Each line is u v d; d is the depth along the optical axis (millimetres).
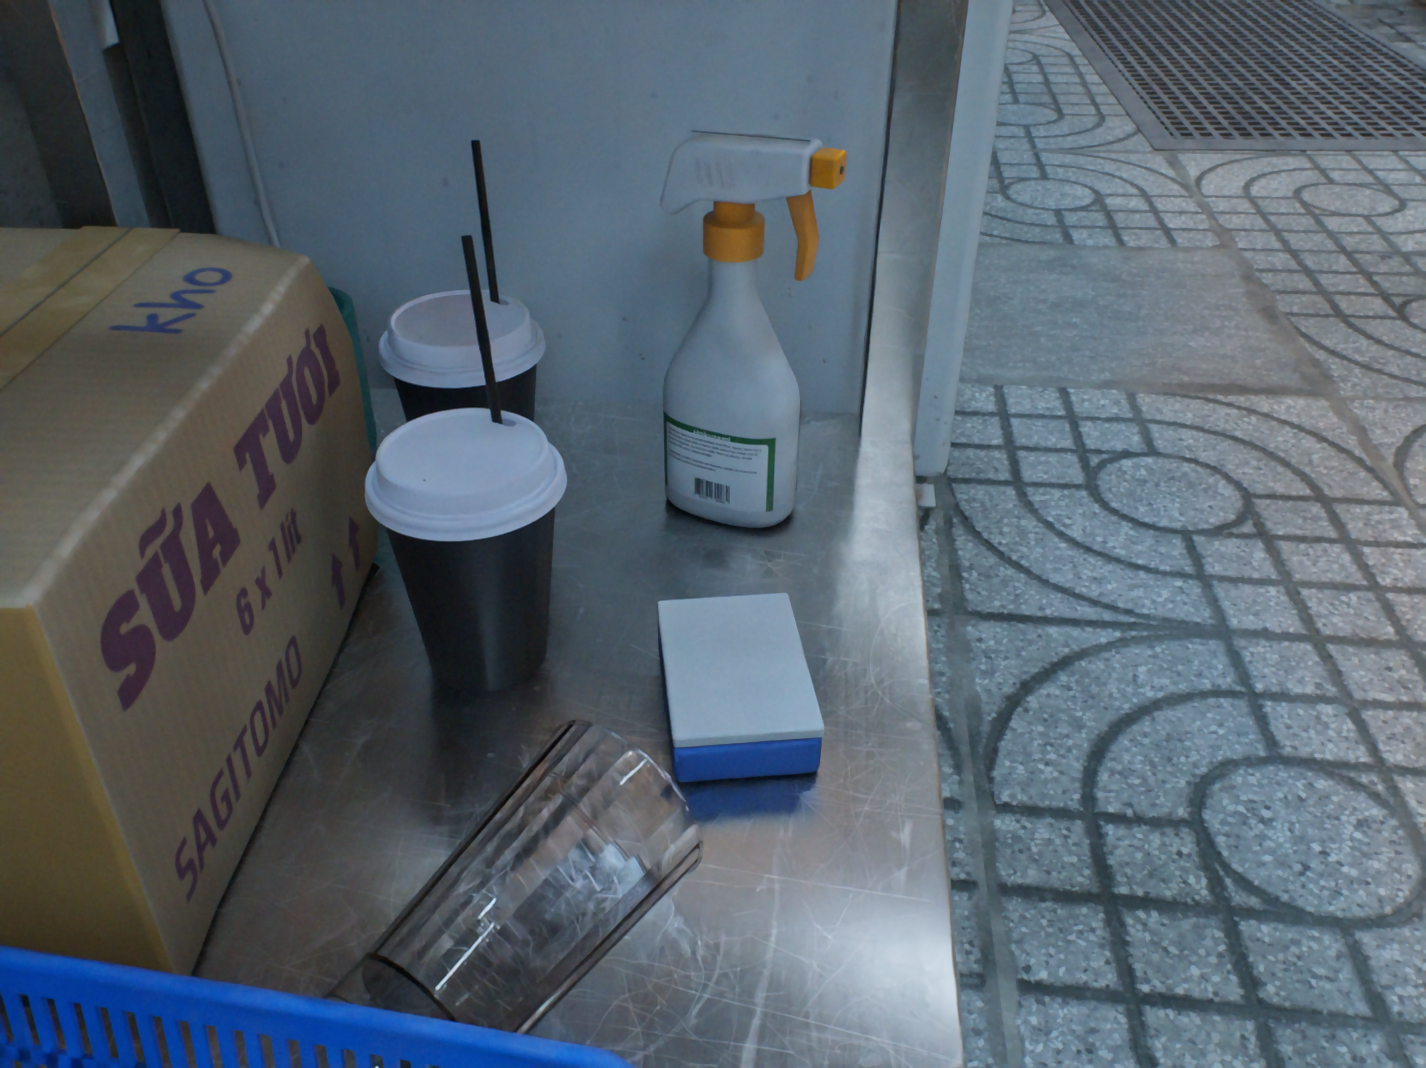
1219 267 1537
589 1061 335
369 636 641
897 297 755
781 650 583
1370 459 1155
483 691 604
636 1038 450
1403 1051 658
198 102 899
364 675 615
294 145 908
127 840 417
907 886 507
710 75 849
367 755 569
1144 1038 661
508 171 901
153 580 431
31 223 844
